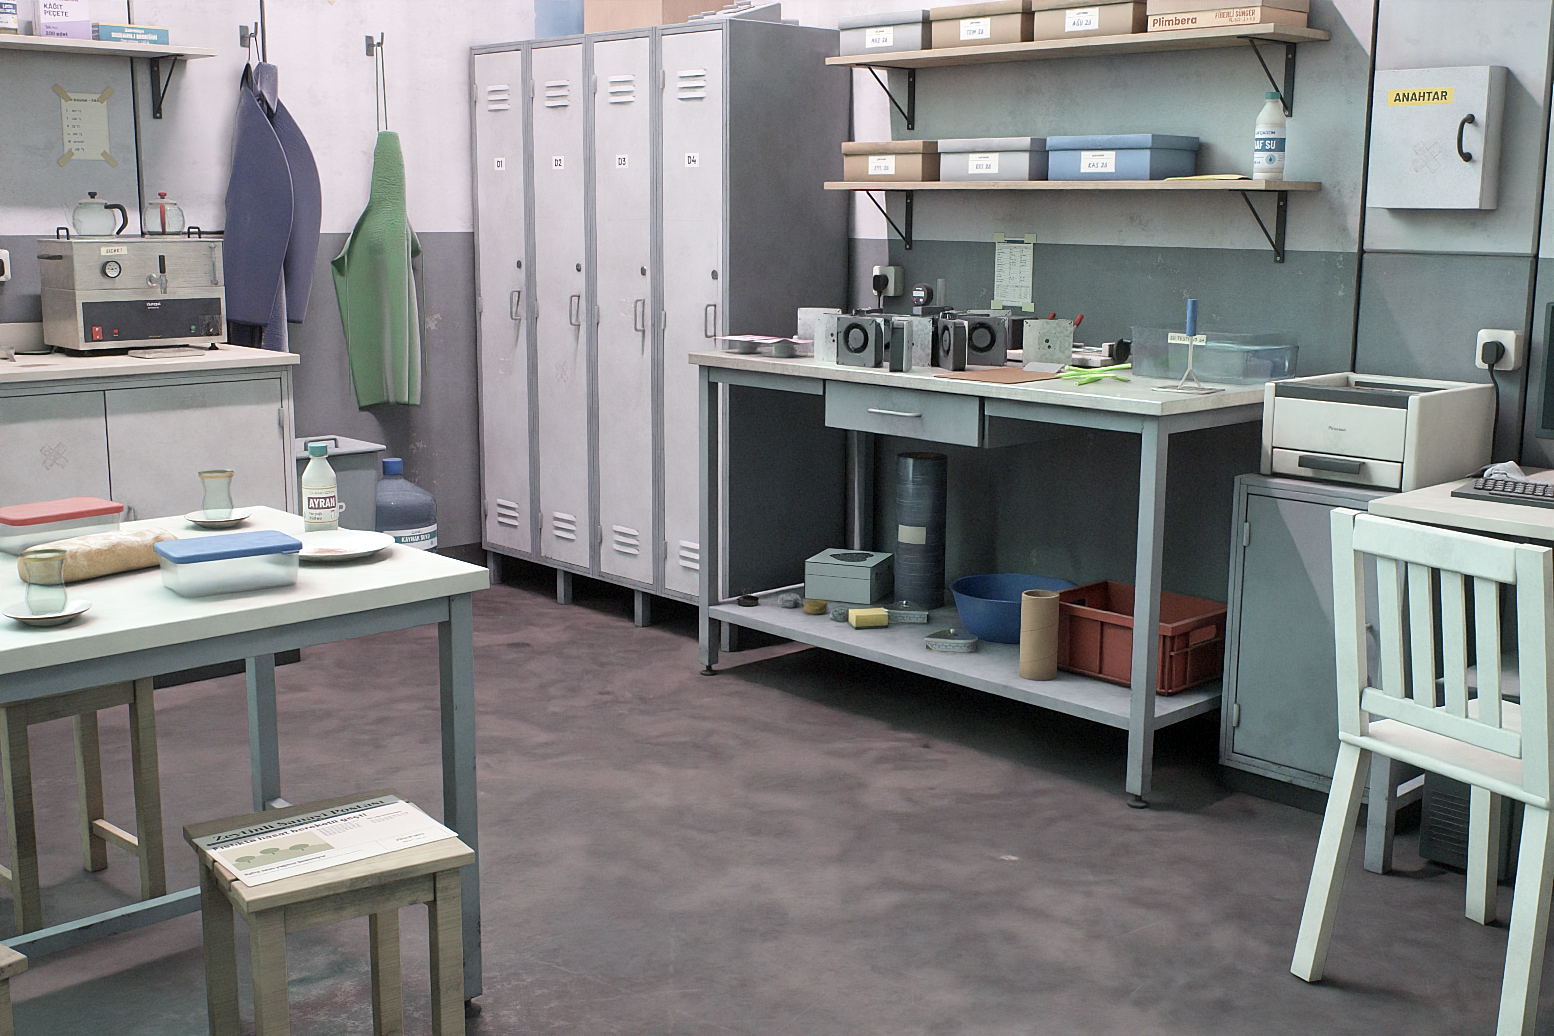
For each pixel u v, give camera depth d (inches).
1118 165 161.66
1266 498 144.72
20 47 179.47
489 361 224.30
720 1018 108.37
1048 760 159.31
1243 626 147.87
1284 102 157.01
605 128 200.86
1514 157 143.32
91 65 187.30
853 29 183.99
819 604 181.96
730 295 188.78
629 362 202.89
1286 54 157.07
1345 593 108.71
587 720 170.55
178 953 117.03
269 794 125.59
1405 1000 111.44
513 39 224.34
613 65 198.38
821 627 176.60
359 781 152.08
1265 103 159.43
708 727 168.58
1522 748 99.96
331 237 210.14
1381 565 105.90
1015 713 173.99
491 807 145.83
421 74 215.66
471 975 107.86
